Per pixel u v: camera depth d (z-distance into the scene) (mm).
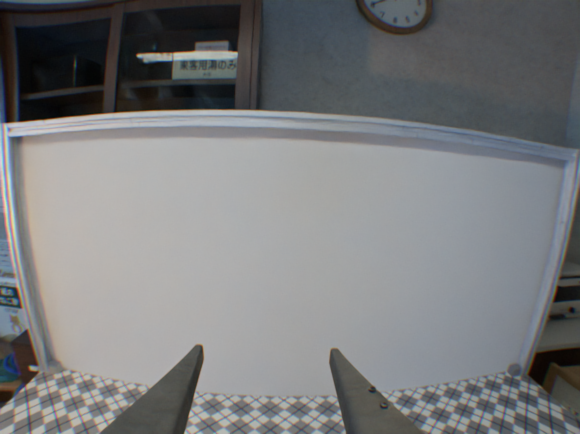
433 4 1029
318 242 648
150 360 694
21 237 610
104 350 687
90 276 646
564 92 1122
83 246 632
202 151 604
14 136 547
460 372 740
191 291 660
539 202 651
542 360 902
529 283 695
